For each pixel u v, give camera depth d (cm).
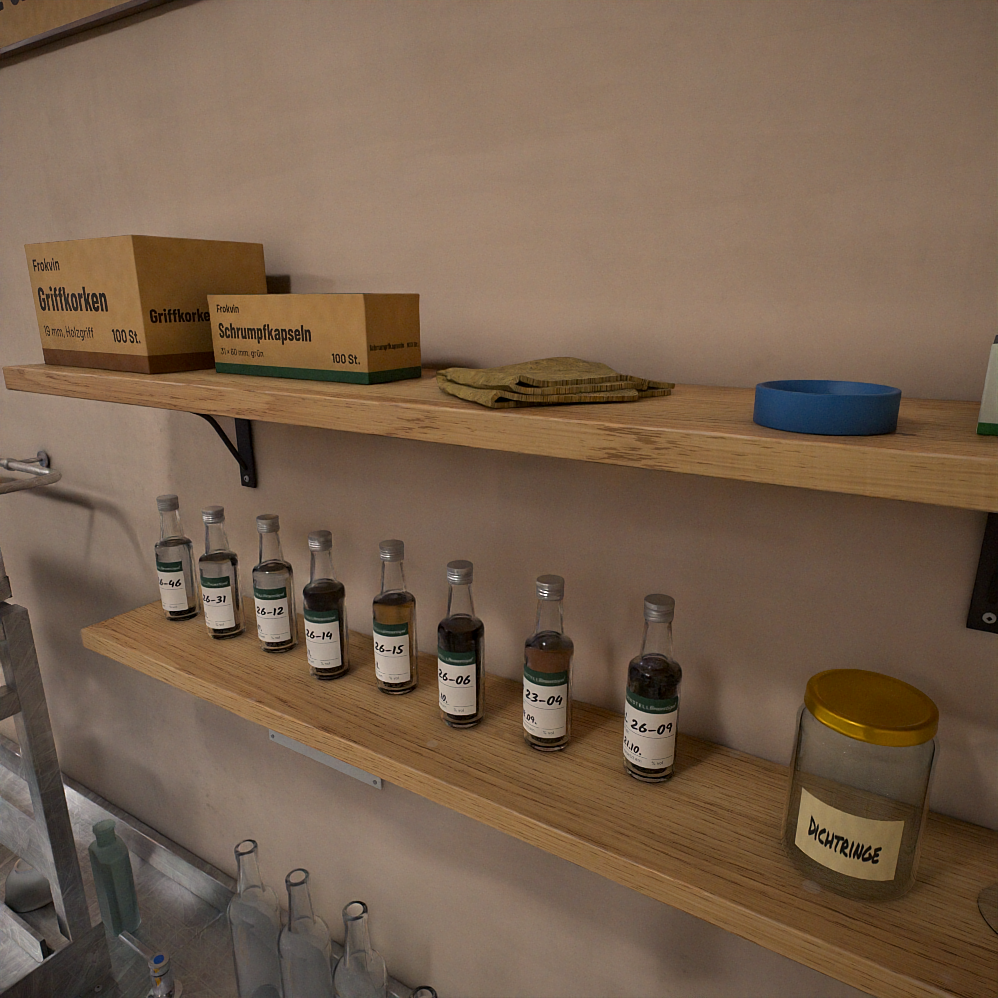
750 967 67.3
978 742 52.3
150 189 86.0
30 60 92.4
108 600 115.2
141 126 84.2
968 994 40.5
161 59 79.8
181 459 95.7
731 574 59.1
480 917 85.8
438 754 62.0
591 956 77.8
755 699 60.7
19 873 116.7
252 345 63.2
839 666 56.3
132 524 106.0
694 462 37.8
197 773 113.3
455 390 49.7
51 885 98.7
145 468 100.7
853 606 54.6
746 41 49.5
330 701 70.2
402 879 92.1
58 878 97.0
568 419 41.2
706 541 59.6
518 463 67.6
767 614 58.3
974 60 43.4
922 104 45.2
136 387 62.8
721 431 37.2
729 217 52.7
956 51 43.7
